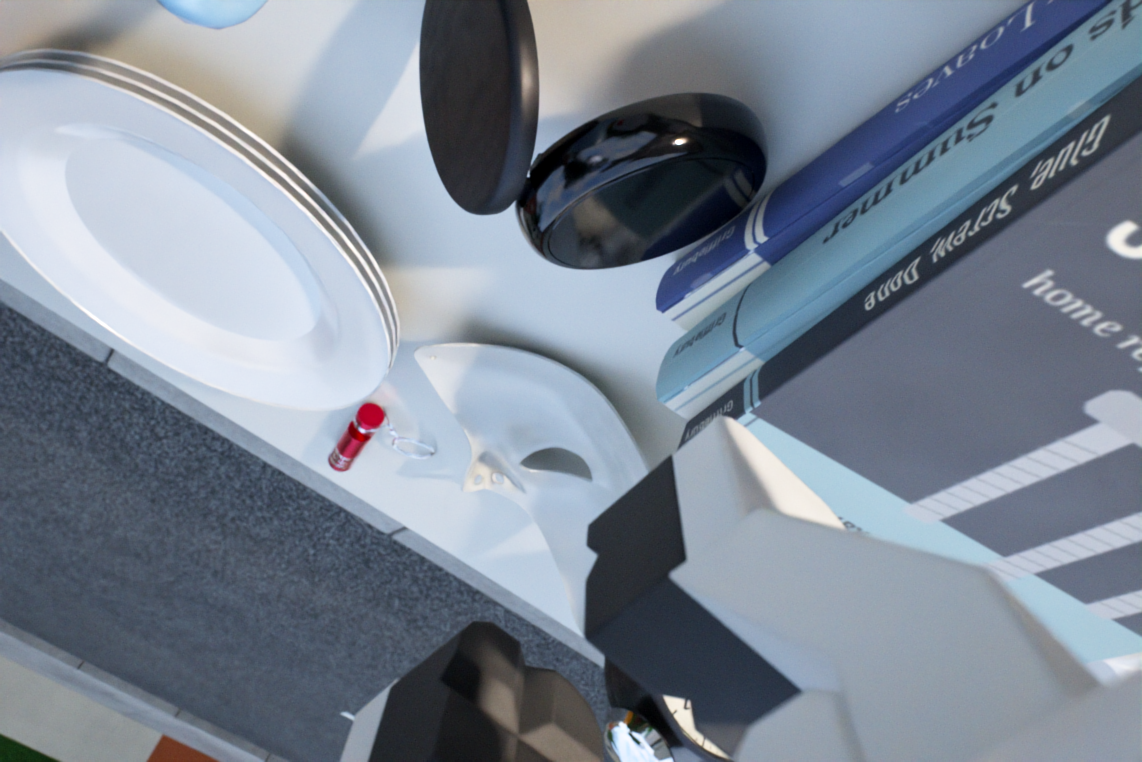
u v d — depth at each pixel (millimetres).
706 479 64
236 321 451
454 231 364
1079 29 194
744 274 293
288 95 336
